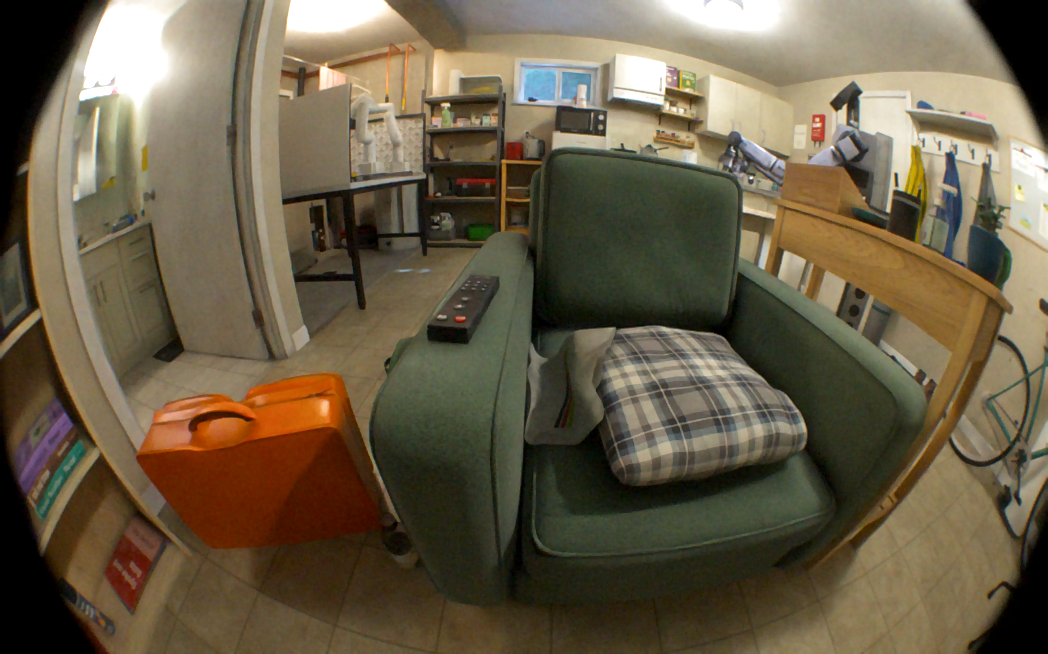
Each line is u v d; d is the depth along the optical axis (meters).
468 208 3.359
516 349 0.379
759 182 2.940
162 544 0.330
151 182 0.769
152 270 1.096
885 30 0.545
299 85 2.474
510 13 1.999
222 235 0.970
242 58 0.646
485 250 0.685
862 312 1.016
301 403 0.556
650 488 0.373
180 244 0.955
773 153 2.761
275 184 1.081
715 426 0.345
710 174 0.640
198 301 1.100
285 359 1.302
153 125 0.625
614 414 0.383
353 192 1.548
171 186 0.813
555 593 0.417
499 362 0.325
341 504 0.599
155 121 0.619
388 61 2.340
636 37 2.288
